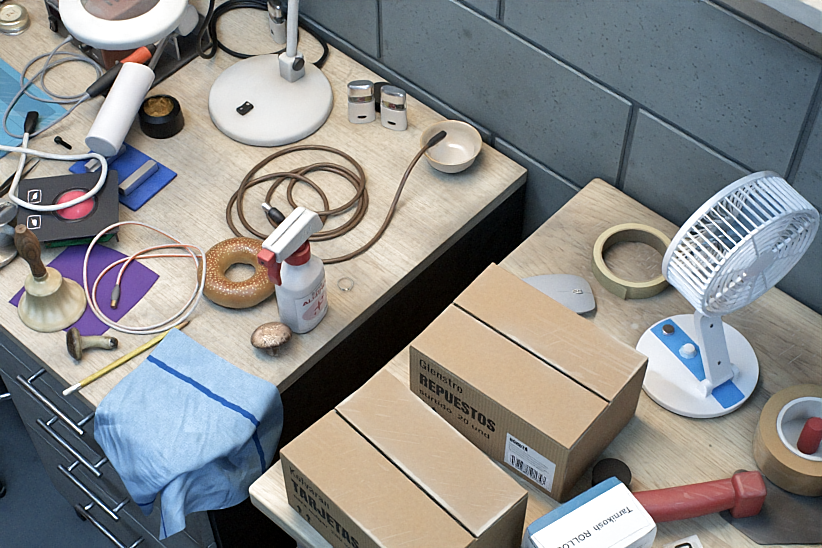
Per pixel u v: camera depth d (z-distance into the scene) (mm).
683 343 1533
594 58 1569
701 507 1383
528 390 1374
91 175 1745
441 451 1333
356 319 1664
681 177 1597
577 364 1393
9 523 2349
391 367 1534
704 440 1474
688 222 1286
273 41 1951
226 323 1656
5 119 1854
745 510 1396
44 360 1626
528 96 1703
